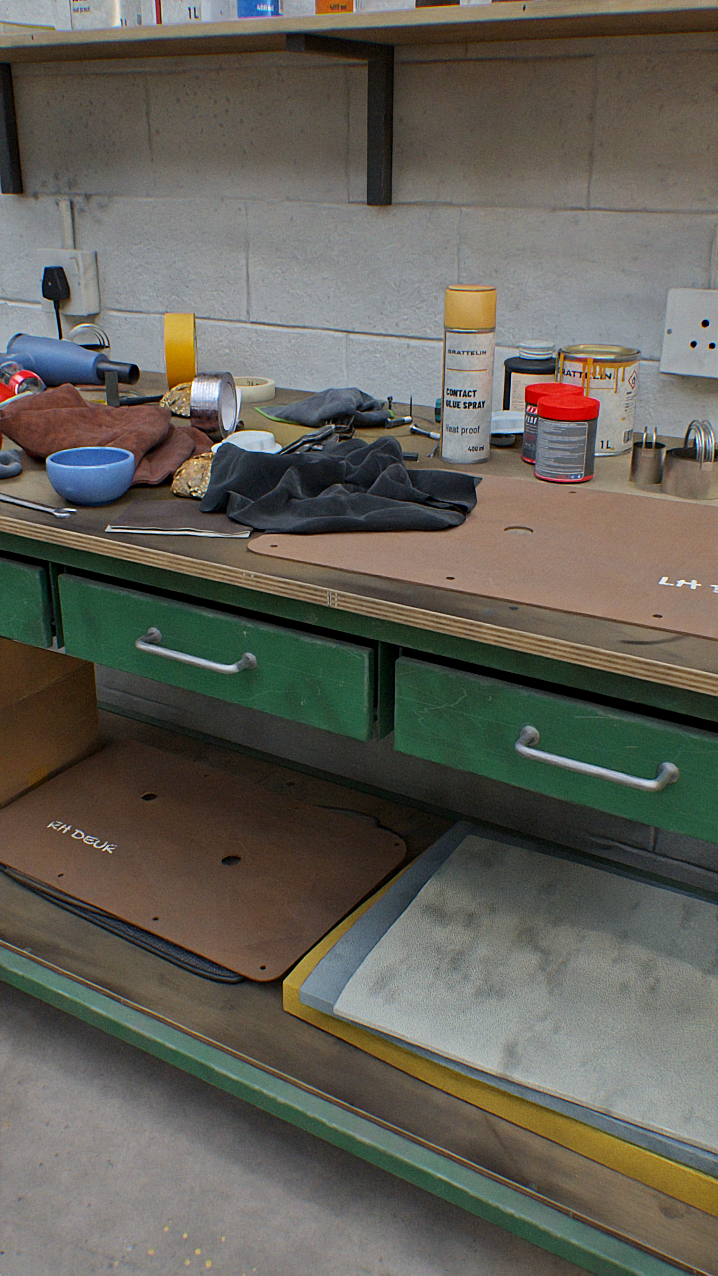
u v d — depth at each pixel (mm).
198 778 2096
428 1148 1395
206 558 1190
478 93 1696
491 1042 1418
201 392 1605
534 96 1656
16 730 2048
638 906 1667
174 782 2085
